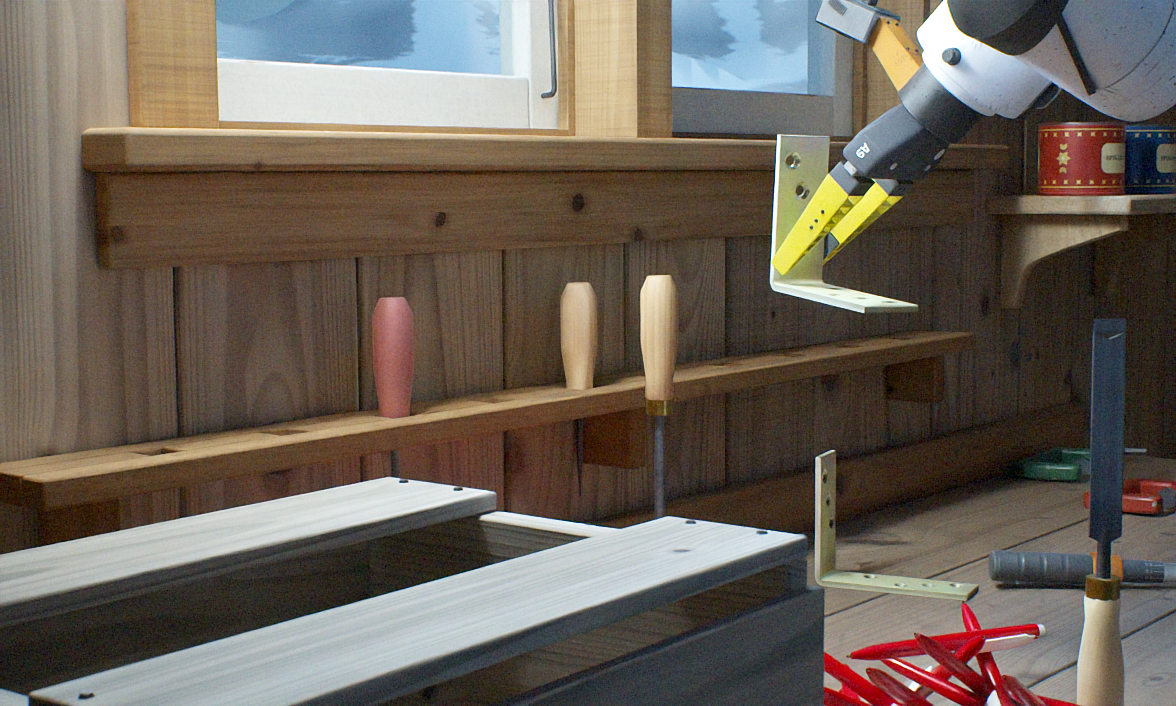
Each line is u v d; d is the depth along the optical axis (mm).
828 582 1450
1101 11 973
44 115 1026
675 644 698
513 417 1250
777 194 1218
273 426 1154
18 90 1011
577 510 1431
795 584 788
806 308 1683
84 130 1047
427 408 1238
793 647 772
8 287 1014
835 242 1236
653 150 1398
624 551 764
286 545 794
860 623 1332
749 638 742
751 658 744
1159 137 1991
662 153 1408
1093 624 1026
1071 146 1903
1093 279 2201
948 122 1143
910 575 1490
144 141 1021
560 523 876
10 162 1010
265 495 1176
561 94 1497
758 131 1743
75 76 1040
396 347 1187
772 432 1650
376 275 1241
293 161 1110
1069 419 2117
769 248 1627
